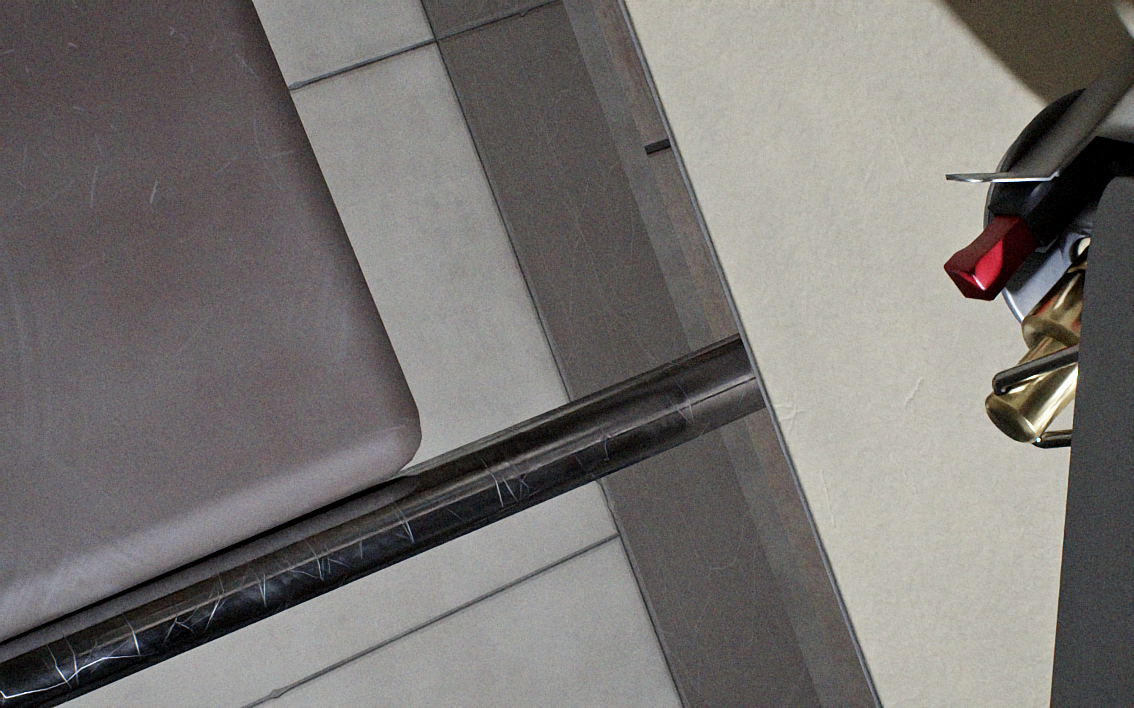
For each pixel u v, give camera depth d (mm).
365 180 1615
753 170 366
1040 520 345
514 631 1628
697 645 1691
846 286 359
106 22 692
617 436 741
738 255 374
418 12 1646
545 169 1677
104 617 685
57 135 684
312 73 1606
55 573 672
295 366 699
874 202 349
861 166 349
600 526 1666
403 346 1614
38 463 673
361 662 1576
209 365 691
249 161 701
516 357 1651
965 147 333
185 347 689
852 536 375
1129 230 85
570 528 1656
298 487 697
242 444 692
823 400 370
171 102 695
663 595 1683
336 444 700
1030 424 278
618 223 1699
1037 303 284
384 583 1590
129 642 686
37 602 671
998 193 291
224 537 692
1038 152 290
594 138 1698
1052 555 345
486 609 1621
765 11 353
